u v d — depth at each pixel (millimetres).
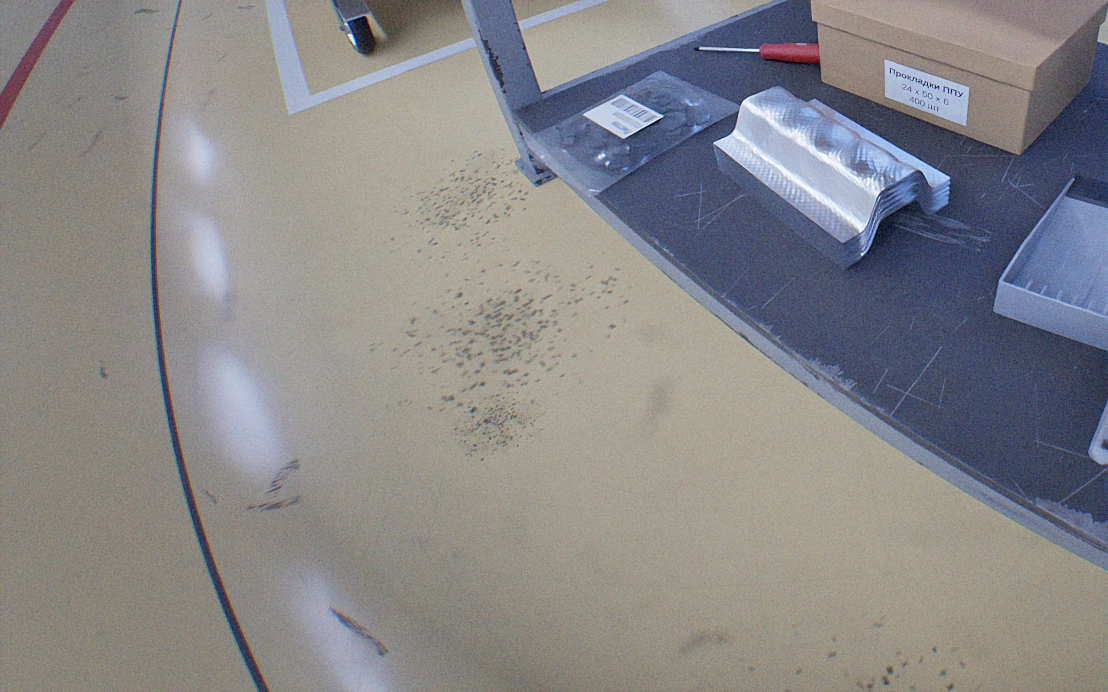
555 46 1186
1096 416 398
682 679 276
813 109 643
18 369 305
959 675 291
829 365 447
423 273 640
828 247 545
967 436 388
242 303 535
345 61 1100
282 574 263
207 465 331
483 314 597
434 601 293
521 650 273
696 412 516
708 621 327
